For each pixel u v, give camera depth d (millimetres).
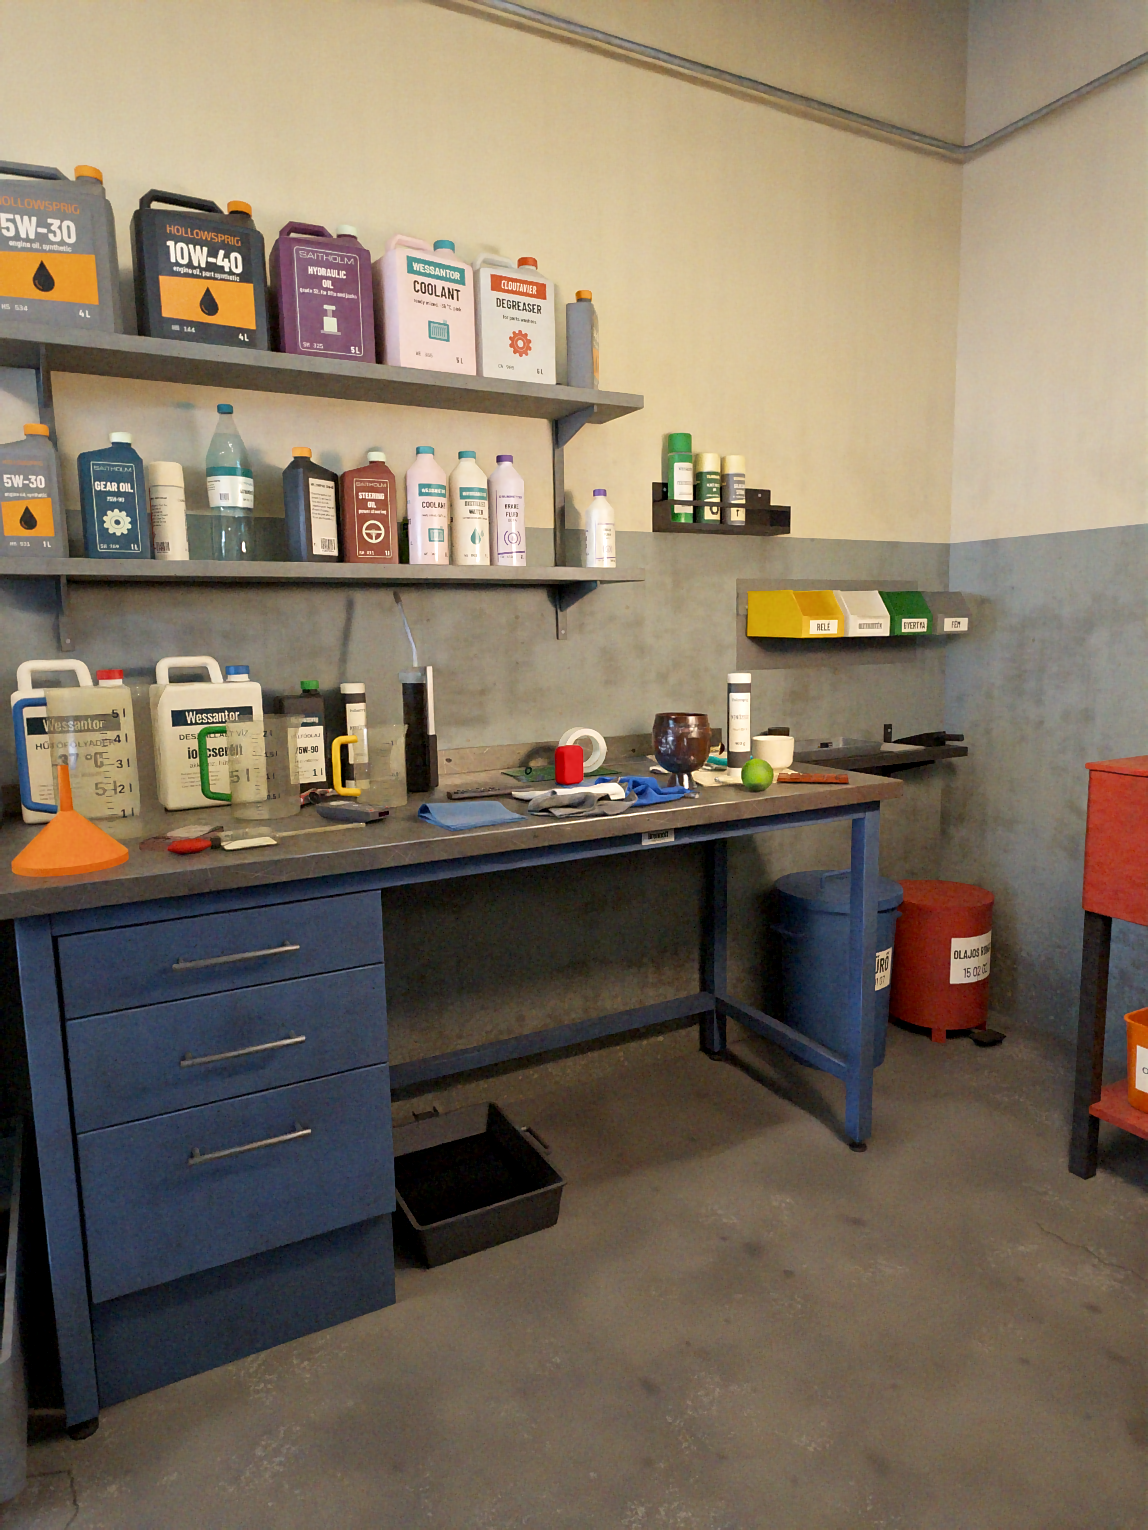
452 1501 1409
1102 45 2577
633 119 2432
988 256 2932
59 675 1964
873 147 2807
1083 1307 1785
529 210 2329
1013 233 2852
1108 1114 2124
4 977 1980
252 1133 1603
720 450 2673
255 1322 1696
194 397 2025
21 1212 1731
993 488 2984
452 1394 1606
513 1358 1683
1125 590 2646
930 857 3272
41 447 1750
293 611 2172
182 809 1950
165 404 2000
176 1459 1488
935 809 3257
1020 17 2776
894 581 3042
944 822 3259
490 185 2276
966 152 2913
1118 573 2659
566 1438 1515
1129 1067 2145
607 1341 1719
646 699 2651
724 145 2567
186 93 1953
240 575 1903
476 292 2105
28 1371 1577
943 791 3251
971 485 3053
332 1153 1674
